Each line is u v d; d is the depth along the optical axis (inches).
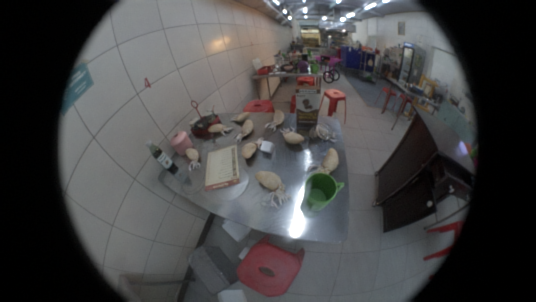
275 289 12.57
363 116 67.55
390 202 23.31
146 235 14.40
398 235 20.40
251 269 16.06
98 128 6.89
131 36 6.77
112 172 9.92
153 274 10.89
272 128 24.21
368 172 42.03
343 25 140.38
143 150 16.93
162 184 21.51
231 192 16.17
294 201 14.08
